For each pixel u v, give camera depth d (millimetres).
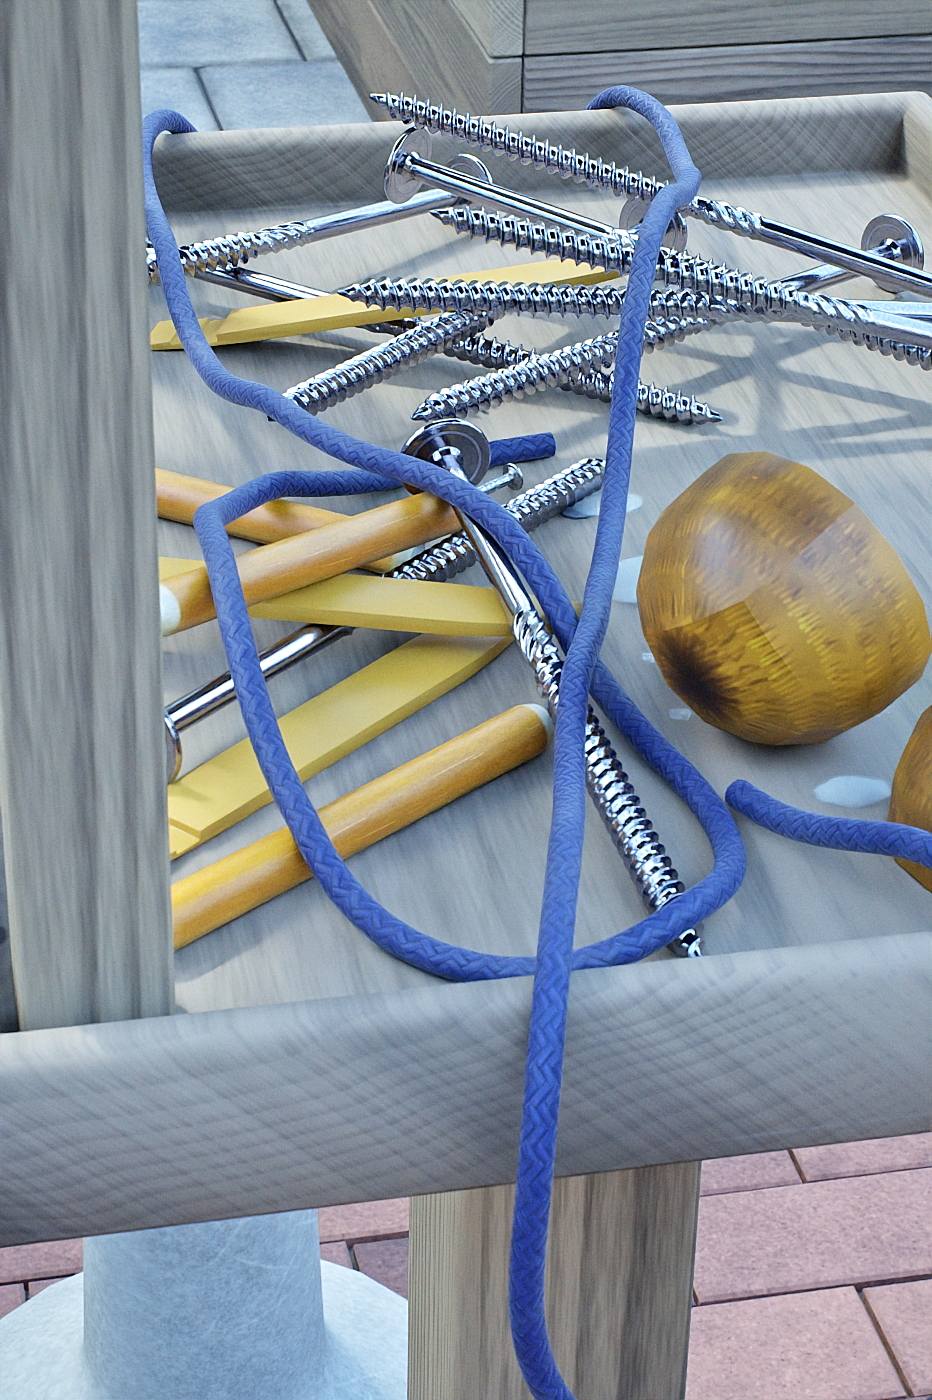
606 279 696
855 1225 2016
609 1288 730
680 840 544
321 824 521
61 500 427
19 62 395
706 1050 478
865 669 541
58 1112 458
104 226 408
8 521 427
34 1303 1852
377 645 603
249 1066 461
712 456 680
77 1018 472
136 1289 1649
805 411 702
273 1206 476
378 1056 465
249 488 622
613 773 541
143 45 4099
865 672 542
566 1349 737
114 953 468
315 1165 474
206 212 803
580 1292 729
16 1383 1763
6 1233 467
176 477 644
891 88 3250
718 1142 488
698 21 3167
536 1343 476
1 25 392
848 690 542
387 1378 1767
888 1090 491
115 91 399
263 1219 1634
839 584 536
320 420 638
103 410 422
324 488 645
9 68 395
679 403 690
